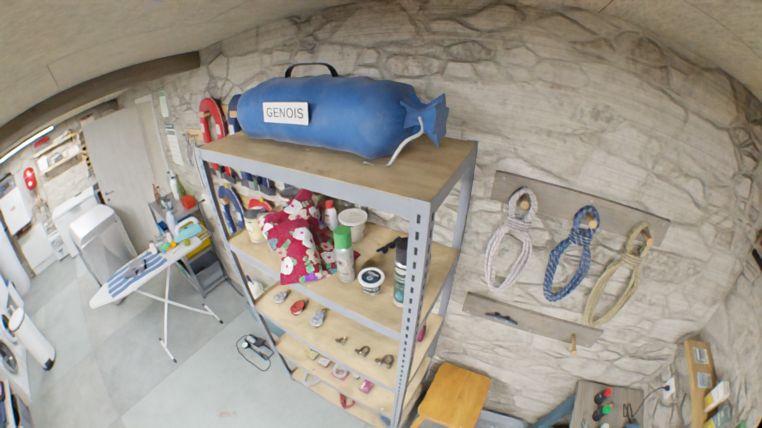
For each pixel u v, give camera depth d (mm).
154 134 2845
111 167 2356
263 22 950
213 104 1348
